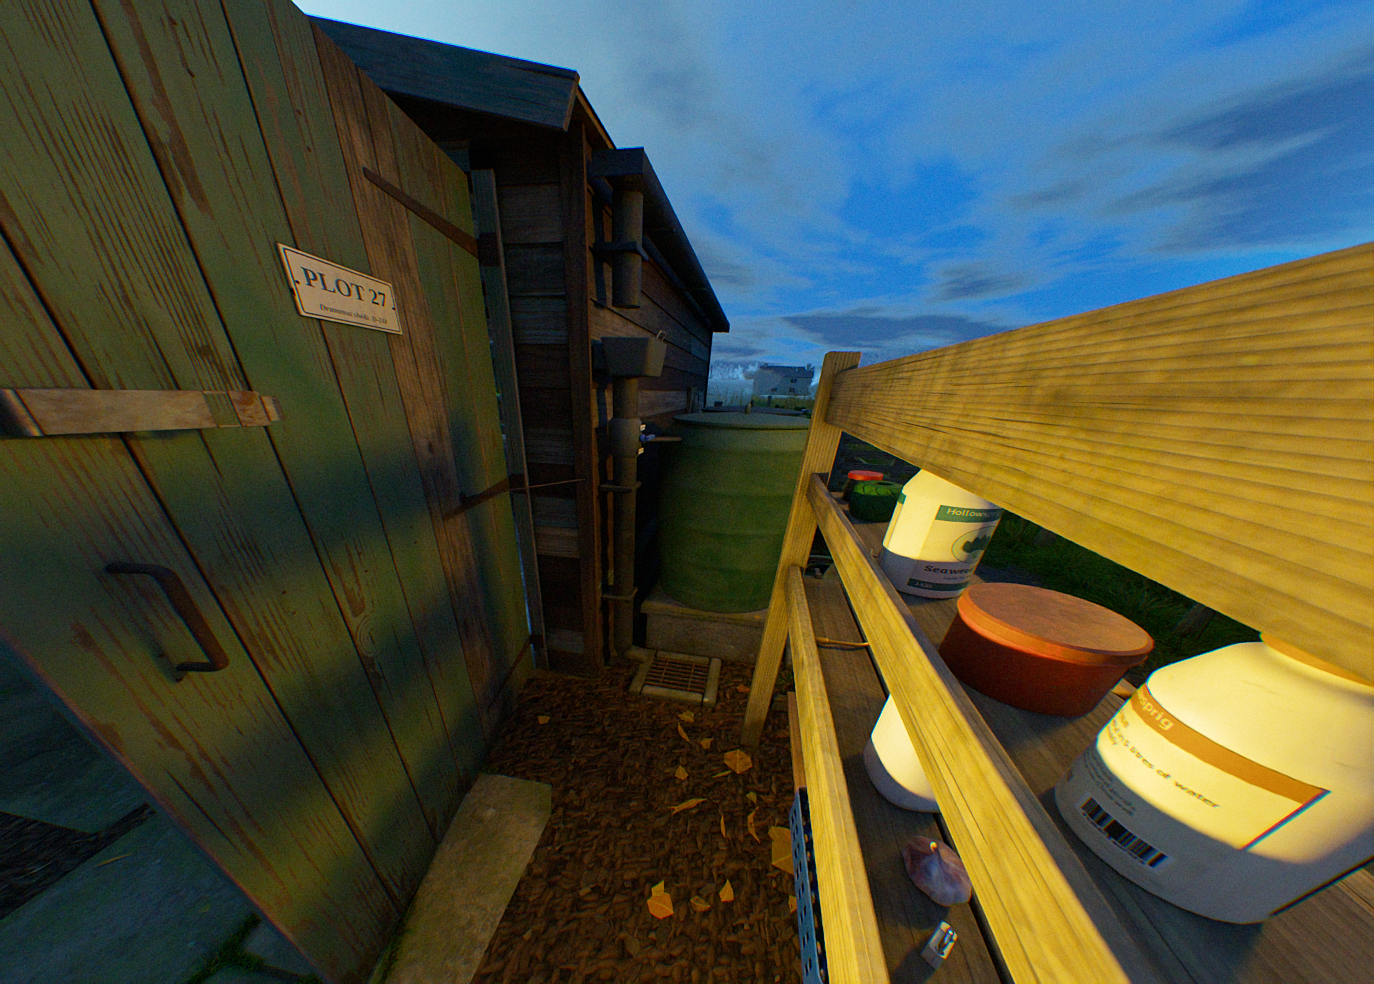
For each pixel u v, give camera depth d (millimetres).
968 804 194
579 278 920
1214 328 120
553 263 930
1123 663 238
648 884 902
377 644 697
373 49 713
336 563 599
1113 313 157
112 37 335
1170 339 133
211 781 450
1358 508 86
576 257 902
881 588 351
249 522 471
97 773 1111
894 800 457
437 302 797
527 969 765
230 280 434
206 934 798
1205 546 113
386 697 730
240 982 737
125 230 351
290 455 515
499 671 1234
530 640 1495
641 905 865
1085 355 167
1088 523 153
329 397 567
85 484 337
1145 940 155
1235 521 107
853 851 357
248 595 476
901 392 379
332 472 580
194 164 396
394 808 775
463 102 724
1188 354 126
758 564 1426
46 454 315
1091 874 176
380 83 734
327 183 540
